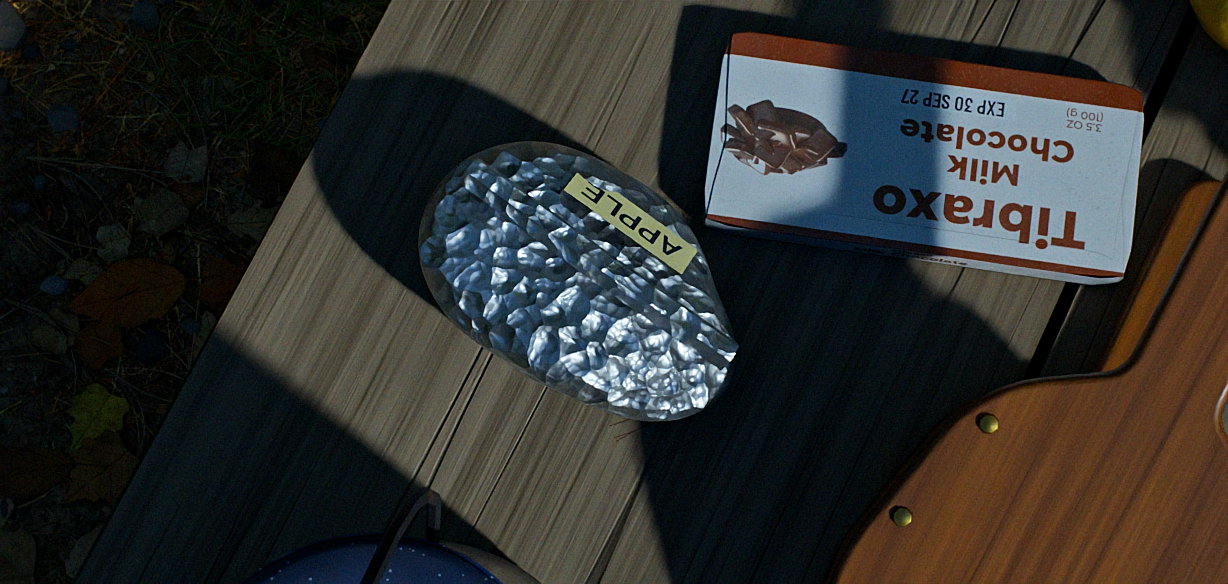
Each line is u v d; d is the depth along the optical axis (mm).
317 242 793
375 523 771
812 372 788
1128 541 709
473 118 805
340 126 803
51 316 1574
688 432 781
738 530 774
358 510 772
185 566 766
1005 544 713
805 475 779
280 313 787
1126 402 707
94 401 1561
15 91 1612
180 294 1579
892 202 788
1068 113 798
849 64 800
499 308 750
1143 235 802
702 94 810
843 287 795
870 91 797
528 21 814
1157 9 822
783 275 795
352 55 1625
